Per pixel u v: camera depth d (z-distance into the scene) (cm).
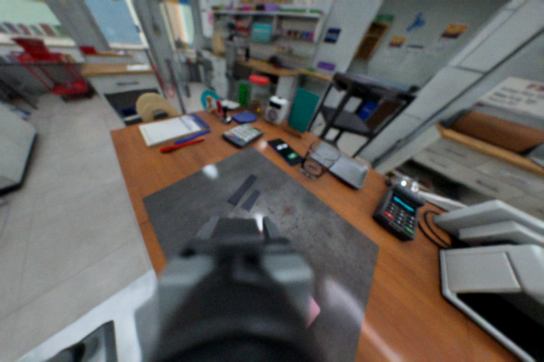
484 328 18.2
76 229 91.1
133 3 232.2
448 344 17.1
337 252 23.9
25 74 201.3
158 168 32.0
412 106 145.3
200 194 28.5
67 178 117.4
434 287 21.8
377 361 15.4
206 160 36.1
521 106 93.7
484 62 103.1
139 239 93.1
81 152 141.4
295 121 50.6
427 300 20.4
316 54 177.4
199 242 7.8
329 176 38.5
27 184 108.1
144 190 27.4
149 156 34.3
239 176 33.6
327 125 126.2
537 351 16.6
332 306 18.5
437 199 46.1
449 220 29.1
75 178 118.6
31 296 66.6
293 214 28.2
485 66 103.6
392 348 16.3
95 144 152.9
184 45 320.5
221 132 46.9
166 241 21.5
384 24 244.2
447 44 212.7
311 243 24.5
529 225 21.4
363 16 130.2
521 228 21.3
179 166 33.4
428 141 115.1
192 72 353.3
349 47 149.8
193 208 26.1
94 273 76.9
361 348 16.0
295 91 208.5
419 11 205.3
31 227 87.6
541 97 87.1
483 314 18.8
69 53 218.7
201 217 25.1
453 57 118.7
